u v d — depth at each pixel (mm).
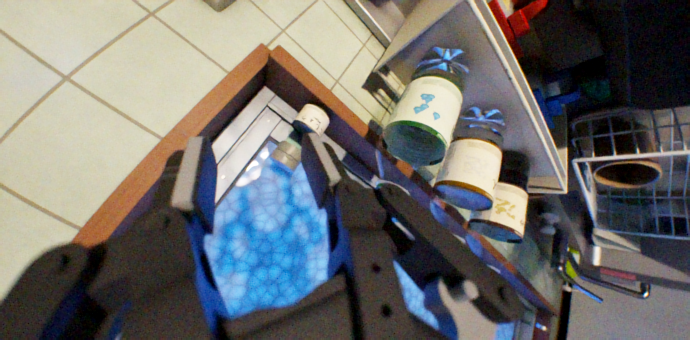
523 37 265
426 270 65
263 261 266
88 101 143
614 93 174
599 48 227
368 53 304
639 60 132
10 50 116
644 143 228
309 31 254
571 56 254
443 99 160
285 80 228
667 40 109
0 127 113
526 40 266
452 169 208
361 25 303
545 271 683
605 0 122
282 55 206
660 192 314
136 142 158
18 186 117
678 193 288
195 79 184
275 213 280
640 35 119
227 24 203
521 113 218
